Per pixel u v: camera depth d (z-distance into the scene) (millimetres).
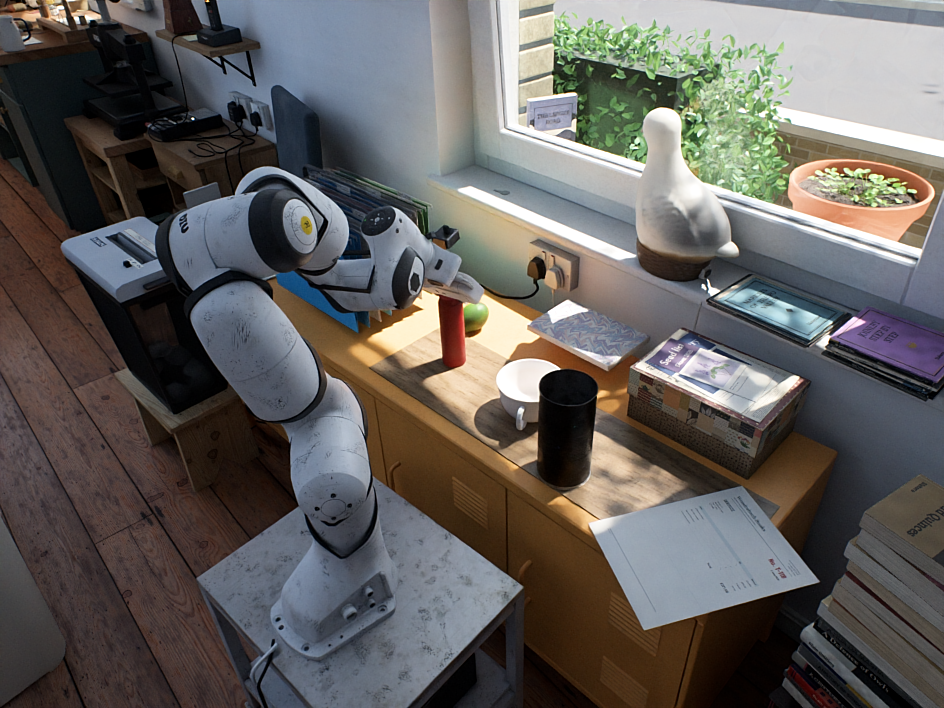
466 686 1360
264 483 2151
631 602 1070
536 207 1819
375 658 1118
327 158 2492
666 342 1405
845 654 930
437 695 1277
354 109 2219
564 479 1246
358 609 1158
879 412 1282
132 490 2148
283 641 1147
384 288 1216
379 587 1167
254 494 2116
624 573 1112
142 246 1856
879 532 807
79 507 2100
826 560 1519
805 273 1419
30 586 1560
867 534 826
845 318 1329
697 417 1283
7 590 1497
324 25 2152
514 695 1390
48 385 2596
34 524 2053
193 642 1725
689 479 1272
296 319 1763
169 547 1965
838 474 1404
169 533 2005
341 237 1042
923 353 1190
